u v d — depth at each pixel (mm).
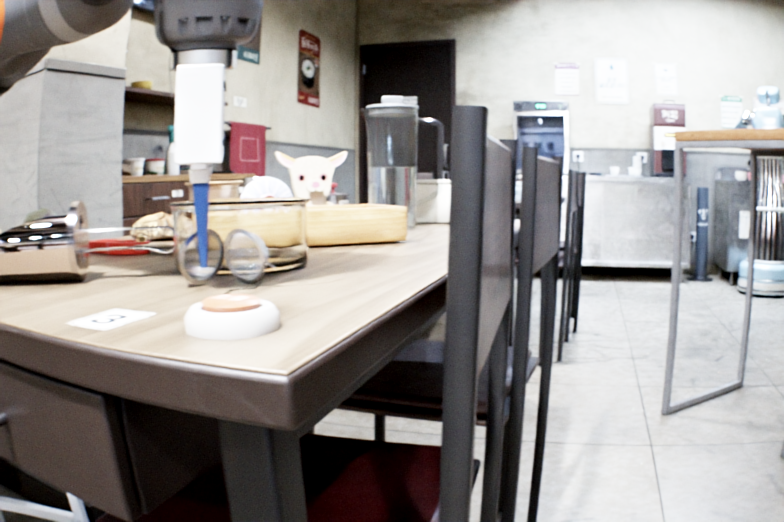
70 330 353
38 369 346
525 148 915
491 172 511
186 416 430
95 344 329
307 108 4859
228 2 460
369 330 404
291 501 364
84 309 420
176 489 407
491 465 798
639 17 5185
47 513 995
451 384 429
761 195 4188
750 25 4938
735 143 1759
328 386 339
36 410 362
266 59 4145
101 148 1266
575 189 2975
